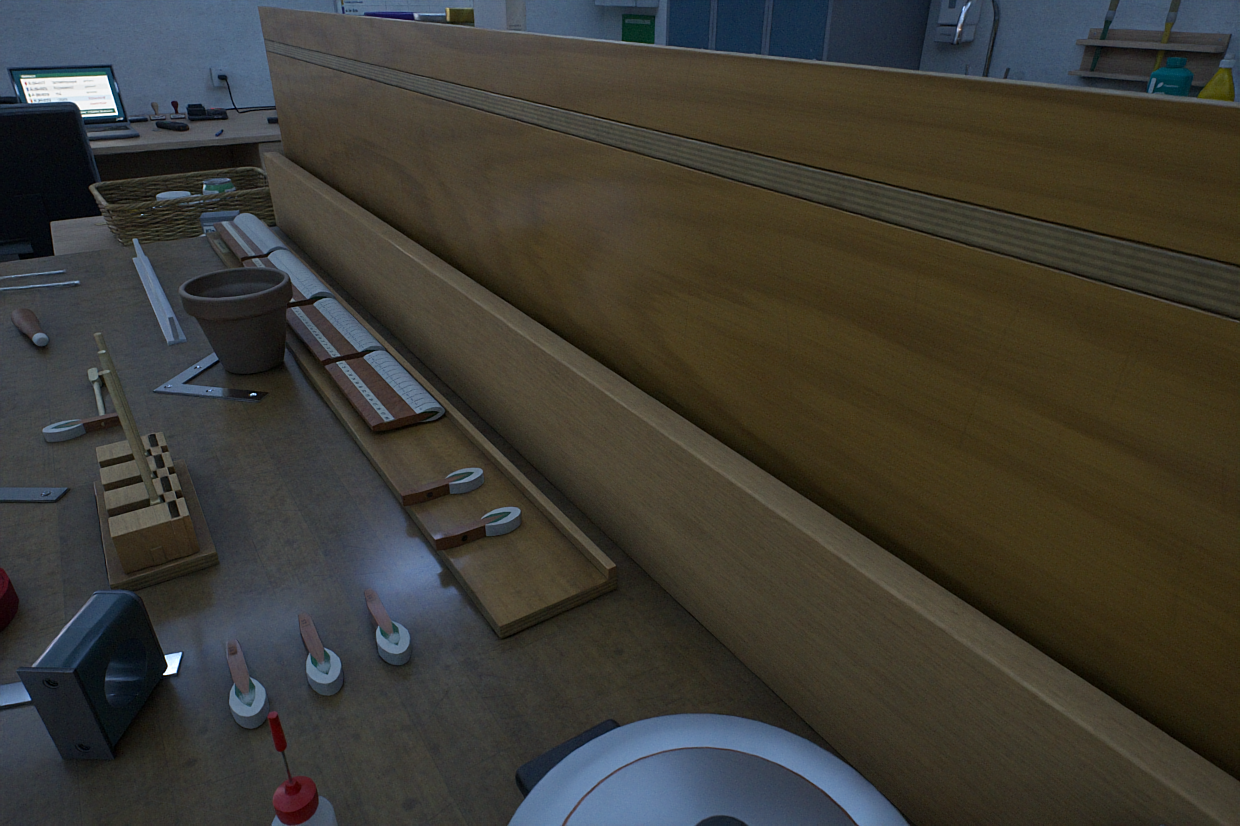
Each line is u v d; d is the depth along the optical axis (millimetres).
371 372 845
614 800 278
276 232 1410
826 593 431
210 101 3526
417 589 579
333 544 624
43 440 760
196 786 434
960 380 373
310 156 1276
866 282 405
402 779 440
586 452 630
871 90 373
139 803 425
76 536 629
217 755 452
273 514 658
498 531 616
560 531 623
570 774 294
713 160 478
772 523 455
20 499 668
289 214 1331
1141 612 329
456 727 471
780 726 475
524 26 814
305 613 539
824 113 400
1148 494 314
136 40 3293
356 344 903
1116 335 309
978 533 386
